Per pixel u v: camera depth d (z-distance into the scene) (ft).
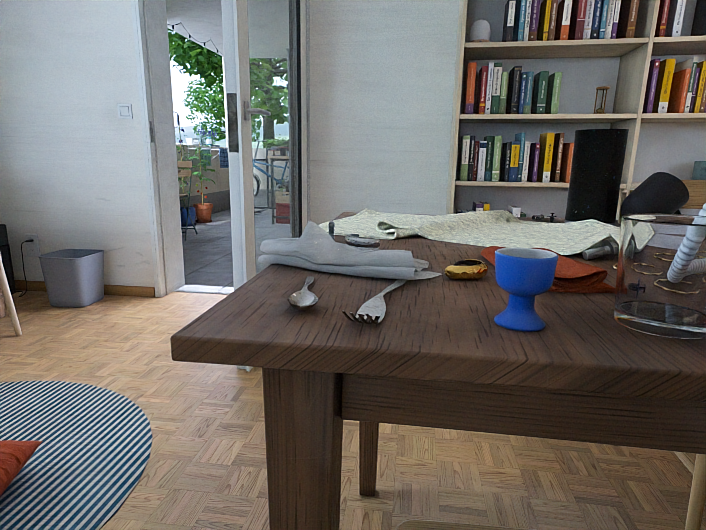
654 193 3.192
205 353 1.241
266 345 1.213
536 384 1.139
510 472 4.646
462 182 7.732
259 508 4.121
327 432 1.436
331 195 9.138
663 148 8.137
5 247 9.947
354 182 9.026
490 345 1.214
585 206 3.418
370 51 8.499
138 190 9.645
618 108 7.880
